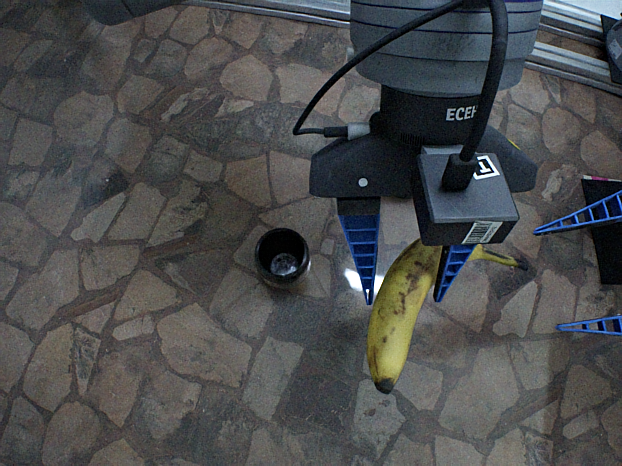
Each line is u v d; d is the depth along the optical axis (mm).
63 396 533
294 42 740
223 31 748
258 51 732
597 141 683
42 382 538
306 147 666
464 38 159
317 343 565
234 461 513
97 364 549
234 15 763
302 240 521
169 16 762
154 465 508
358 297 587
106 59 726
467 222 169
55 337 559
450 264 300
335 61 726
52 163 652
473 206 171
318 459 515
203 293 585
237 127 677
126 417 527
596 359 559
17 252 600
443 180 176
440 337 569
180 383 544
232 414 532
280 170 651
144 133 672
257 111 688
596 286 596
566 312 582
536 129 687
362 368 554
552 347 565
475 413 536
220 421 529
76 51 733
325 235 617
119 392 538
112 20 224
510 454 518
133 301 579
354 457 517
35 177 643
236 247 608
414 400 541
